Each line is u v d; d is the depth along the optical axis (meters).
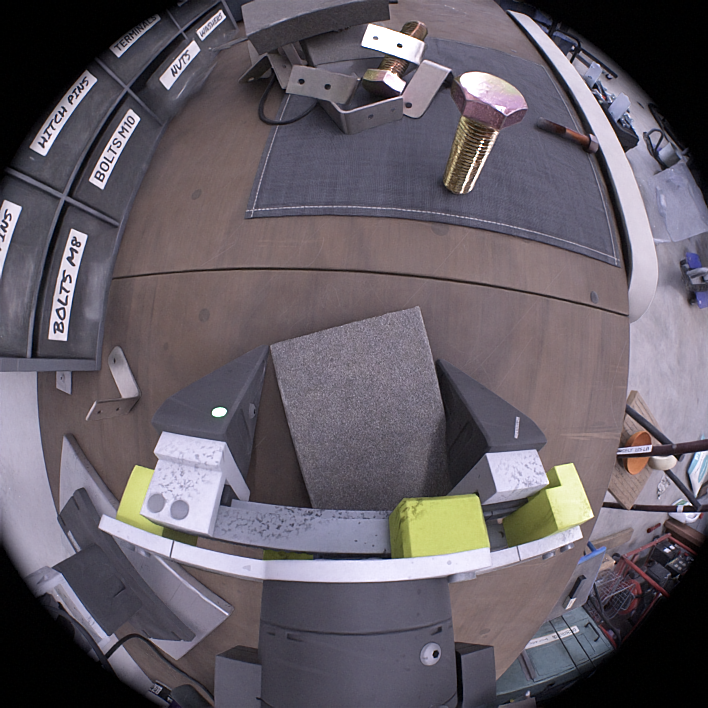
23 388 0.164
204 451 0.070
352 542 0.063
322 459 0.118
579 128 0.124
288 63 0.131
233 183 0.153
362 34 0.109
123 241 0.164
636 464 0.445
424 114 0.139
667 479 0.816
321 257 0.145
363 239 0.143
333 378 0.118
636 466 0.441
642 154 0.856
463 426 0.097
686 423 0.829
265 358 0.119
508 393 0.133
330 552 0.061
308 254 0.146
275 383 0.147
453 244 0.138
